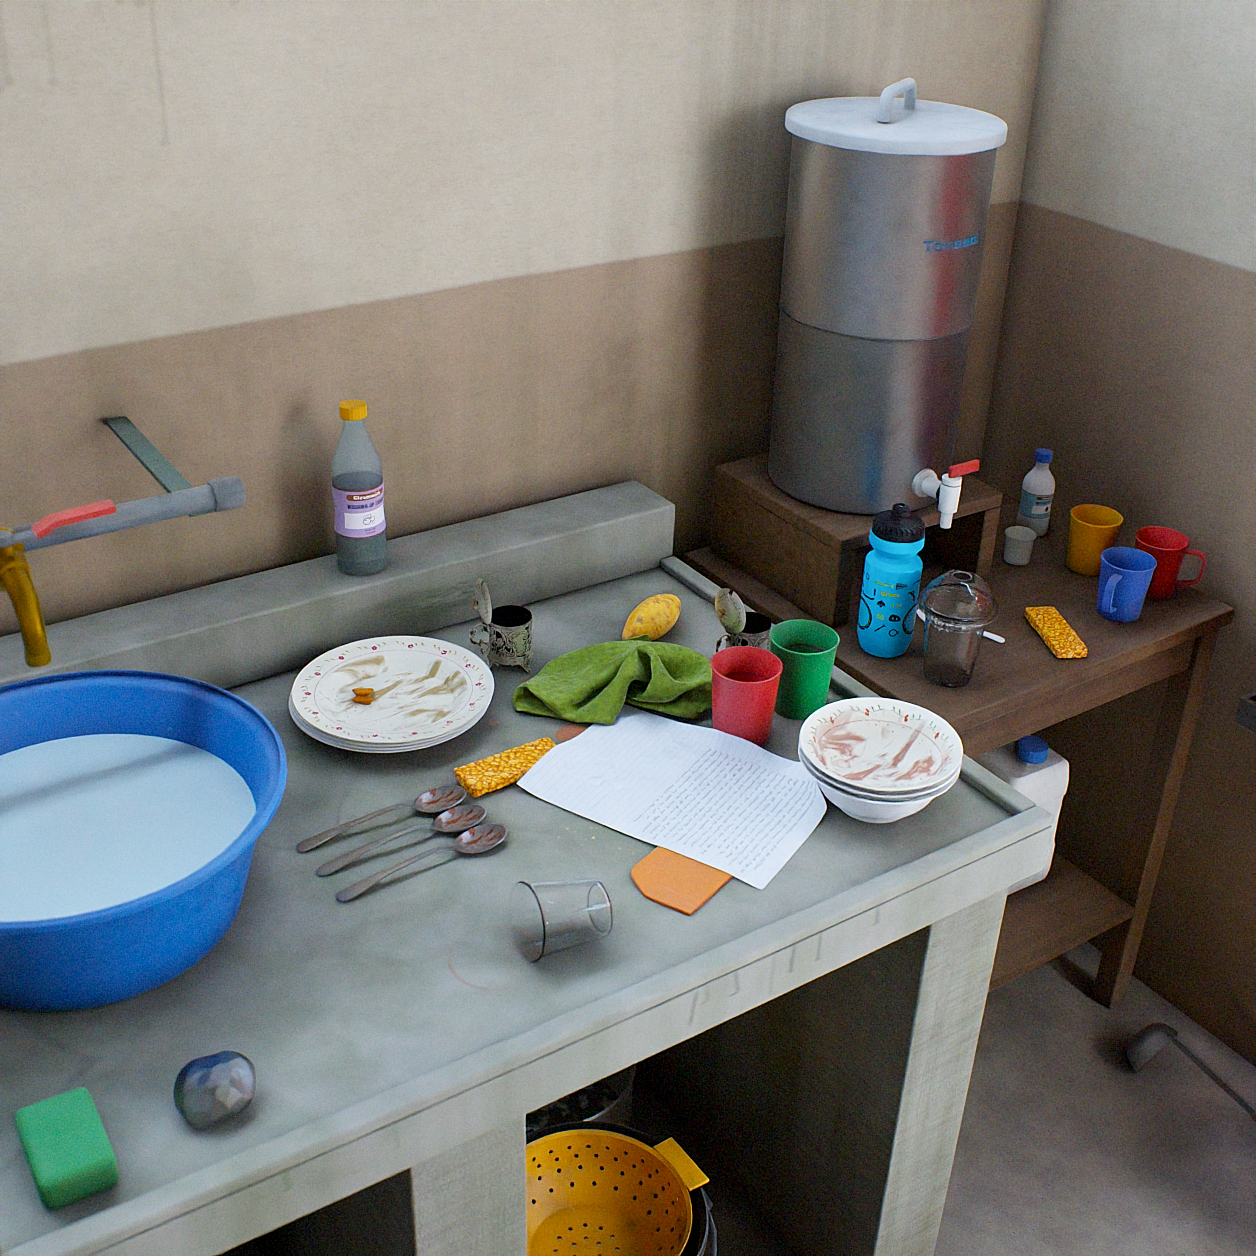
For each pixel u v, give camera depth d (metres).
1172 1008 2.499
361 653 1.815
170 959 1.334
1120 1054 2.405
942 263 1.898
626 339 2.053
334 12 1.643
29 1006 1.310
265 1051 1.293
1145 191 2.156
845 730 1.660
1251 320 2.064
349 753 1.688
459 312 1.892
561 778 1.647
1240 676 2.229
